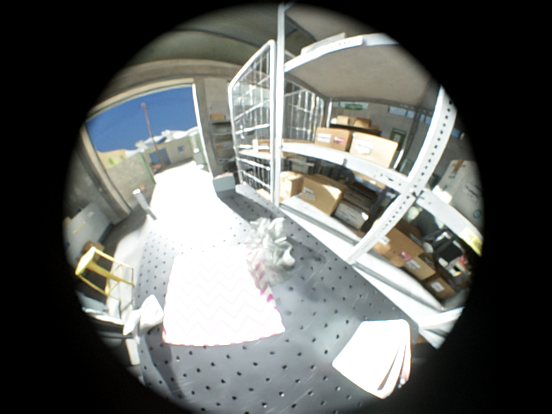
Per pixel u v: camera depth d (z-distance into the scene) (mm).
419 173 108
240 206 583
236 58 979
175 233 408
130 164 2102
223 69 1173
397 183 168
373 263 389
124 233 1065
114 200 1060
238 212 542
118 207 1206
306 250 372
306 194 775
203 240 393
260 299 242
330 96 413
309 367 99
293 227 464
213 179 561
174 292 212
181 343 108
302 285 275
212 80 1267
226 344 141
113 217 1129
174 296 203
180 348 98
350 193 820
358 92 263
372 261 398
